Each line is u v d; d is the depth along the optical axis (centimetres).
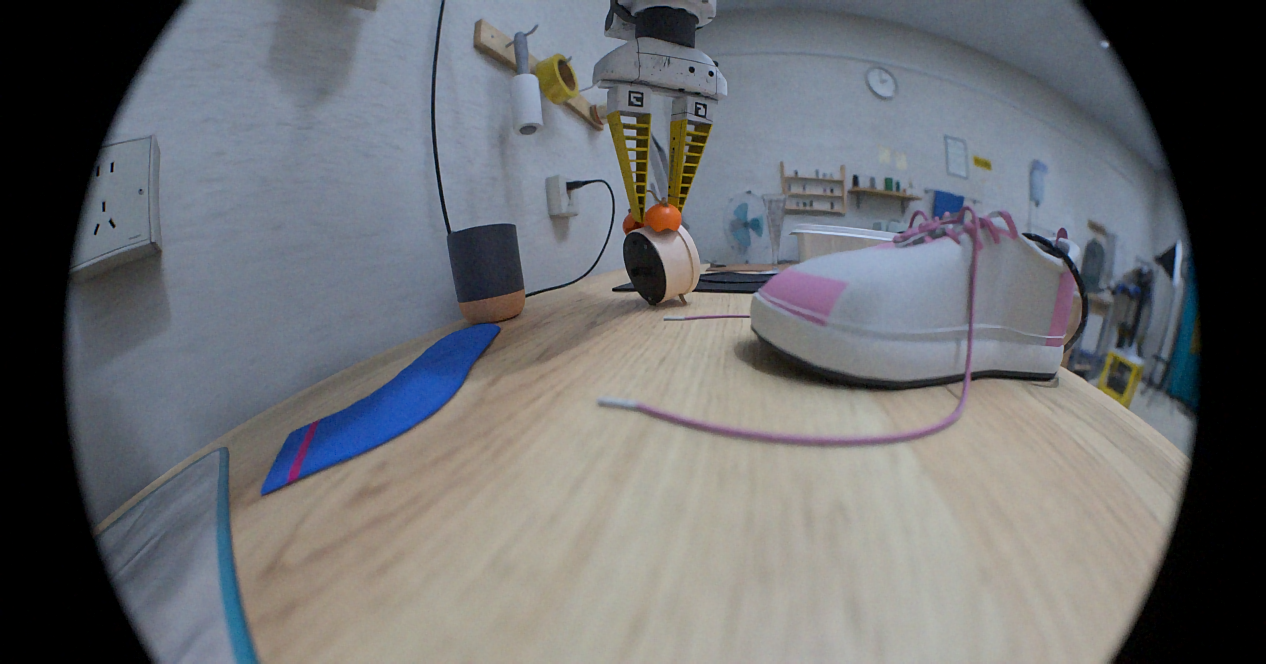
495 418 11.2
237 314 10.0
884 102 112.5
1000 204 96.7
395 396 13.2
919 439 6.8
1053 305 5.3
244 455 6.7
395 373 17.4
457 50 24.8
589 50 61.5
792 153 155.5
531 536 5.9
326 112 13.0
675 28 13.8
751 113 152.6
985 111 71.5
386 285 25.6
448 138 29.4
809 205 166.1
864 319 9.7
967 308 8.0
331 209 17.4
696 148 23.3
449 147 30.1
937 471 5.4
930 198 126.8
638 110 18.5
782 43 119.9
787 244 182.1
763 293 13.6
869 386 10.6
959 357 8.5
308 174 13.9
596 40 64.4
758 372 13.3
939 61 73.1
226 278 8.6
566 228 63.7
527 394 13.2
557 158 56.5
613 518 6.5
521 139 44.1
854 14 85.4
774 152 159.5
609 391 12.9
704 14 13.8
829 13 93.2
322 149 14.3
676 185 24.6
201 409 6.6
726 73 144.2
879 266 9.6
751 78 140.6
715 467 7.8
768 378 12.6
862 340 9.8
